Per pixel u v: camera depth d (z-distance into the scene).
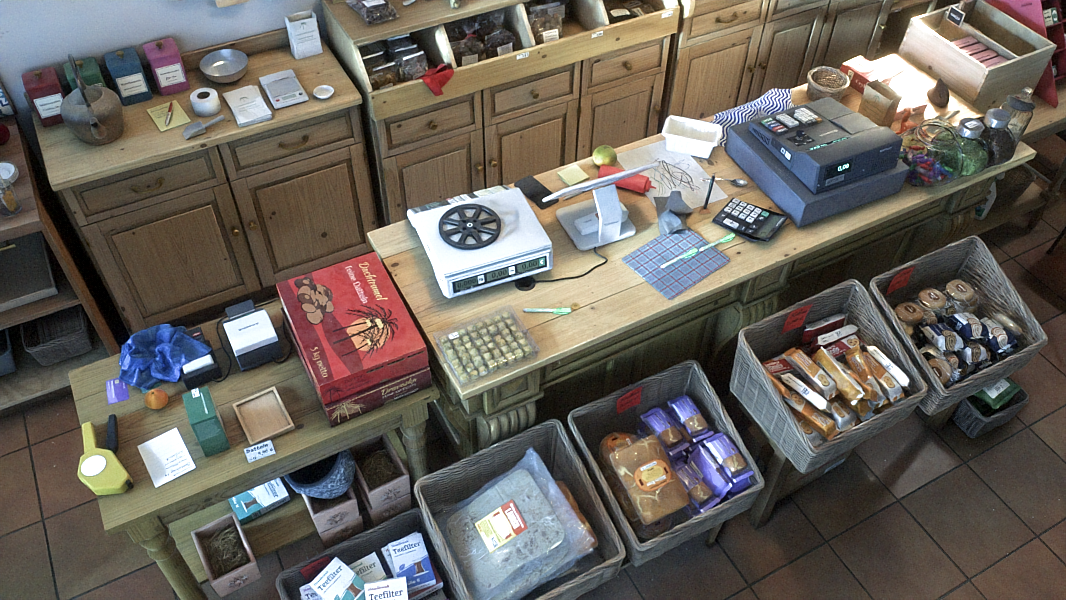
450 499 2.653
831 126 2.833
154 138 3.012
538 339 2.437
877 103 3.019
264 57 3.352
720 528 3.072
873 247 3.271
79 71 2.994
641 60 3.784
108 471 2.247
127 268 3.239
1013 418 3.412
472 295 2.540
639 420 2.919
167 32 3.164
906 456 3.286
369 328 2.403
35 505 3.067
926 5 4.629
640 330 2.671
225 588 2.674
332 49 3.481
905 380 2.681
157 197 3.099
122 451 2.329
